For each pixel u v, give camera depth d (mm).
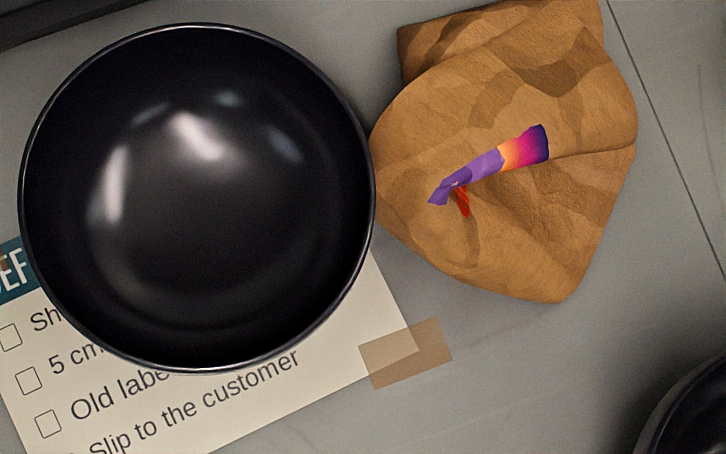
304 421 516
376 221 530
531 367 524
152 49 482
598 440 520
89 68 467
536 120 492
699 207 537
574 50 514
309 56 540
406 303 525
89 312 481
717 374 491
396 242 529
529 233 512
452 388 521
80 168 498
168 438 512
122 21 539
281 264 505
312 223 505
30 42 535
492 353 524
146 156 510
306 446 515
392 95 539
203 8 541
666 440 494
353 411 518
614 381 524
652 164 539
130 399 513
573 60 511
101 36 537
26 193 461
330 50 541
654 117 542
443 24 521
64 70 534
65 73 534
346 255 488
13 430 511
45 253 475
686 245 534
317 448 515
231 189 513
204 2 541
